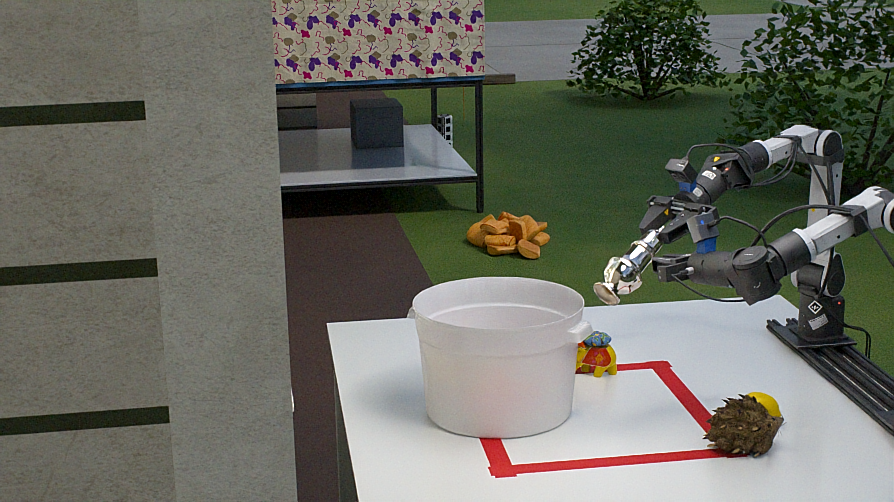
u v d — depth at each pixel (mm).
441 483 2132
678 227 2353
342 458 2969
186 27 1195
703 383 2536
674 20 11561
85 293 1244
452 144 9376
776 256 2073
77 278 1239
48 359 1254
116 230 1233
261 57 1214
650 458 2209
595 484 2118
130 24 1186
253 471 1319
